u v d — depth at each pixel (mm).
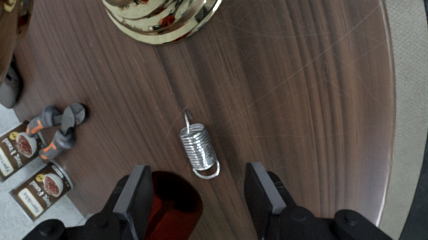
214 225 207
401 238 845
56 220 56
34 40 190
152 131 172
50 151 256
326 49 91
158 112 159
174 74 135
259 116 125
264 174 90
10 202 328
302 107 111
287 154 130
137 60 142
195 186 185
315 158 122
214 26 109
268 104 119
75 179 333
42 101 248
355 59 86
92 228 56
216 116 138
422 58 492
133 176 88
